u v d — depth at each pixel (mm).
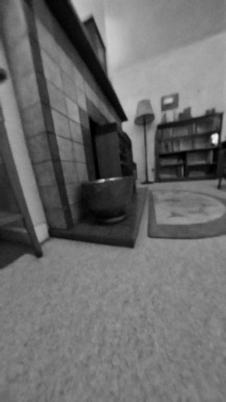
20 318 218
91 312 221
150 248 399
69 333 190
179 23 1489
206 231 443
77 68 571
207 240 402
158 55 1943
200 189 1306
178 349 158
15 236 504
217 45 1695
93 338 182
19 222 485
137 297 242
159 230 496
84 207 638
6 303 249
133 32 1567
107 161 762
